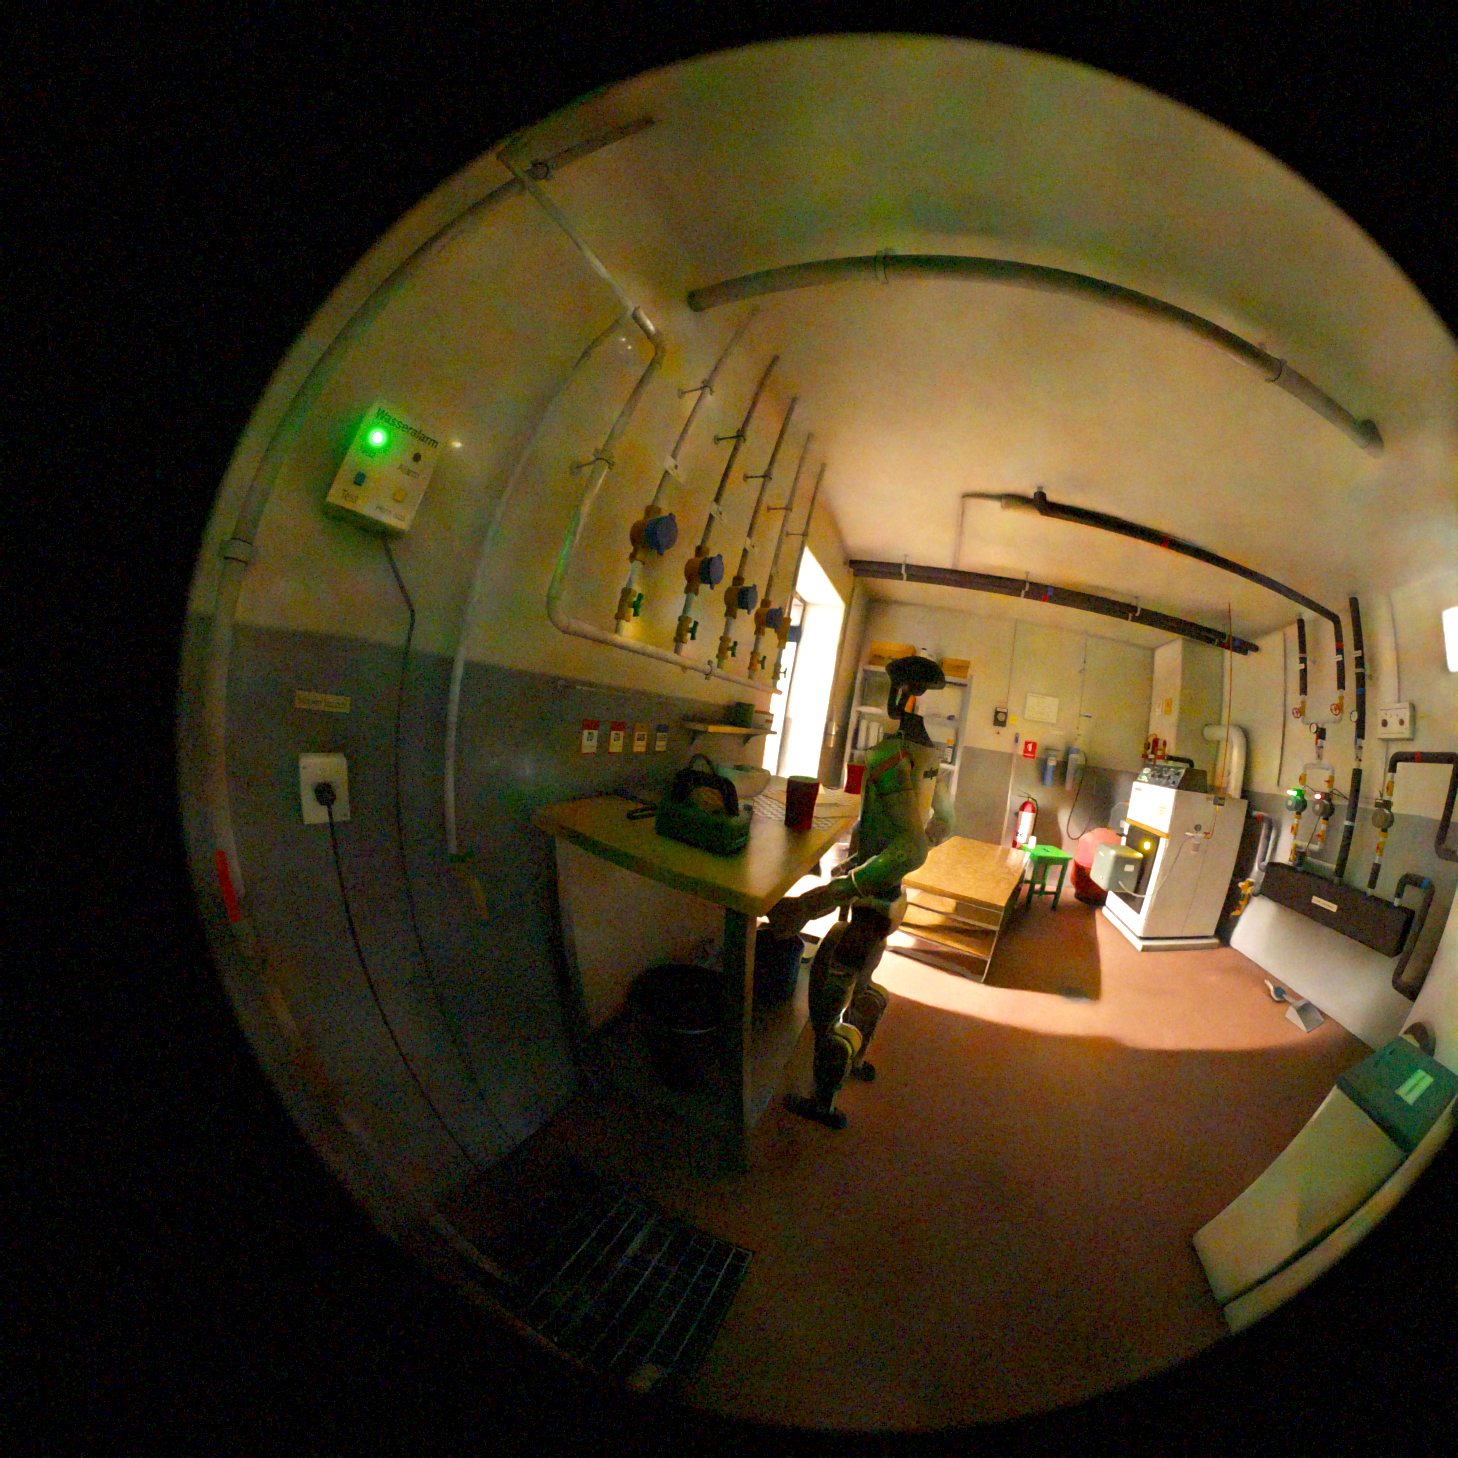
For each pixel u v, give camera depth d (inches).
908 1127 31.07
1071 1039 47.48
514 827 22.19
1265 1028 36.58
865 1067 39.31
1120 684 126.88
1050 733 130.41
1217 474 37.55
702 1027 33.94
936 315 28.04
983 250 17.78
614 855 21.92
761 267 21.44
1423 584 20.50
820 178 10.15
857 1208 19.10
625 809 30.03
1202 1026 43.75
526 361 11.79
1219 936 80.16
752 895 20.49
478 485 13.58
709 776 26.88
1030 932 89.91
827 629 111.41
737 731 51.21
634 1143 20.35
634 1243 8.89
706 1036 25.77
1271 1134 14.34
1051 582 96.71
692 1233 12.61
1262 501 37.02
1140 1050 41.74
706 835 25.33
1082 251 14.37
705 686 49.09
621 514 27.91
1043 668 131.21
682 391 28.36
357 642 8.26
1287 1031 32.88
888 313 28.62
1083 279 15.79
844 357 36.65
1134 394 31.16
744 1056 21.60
